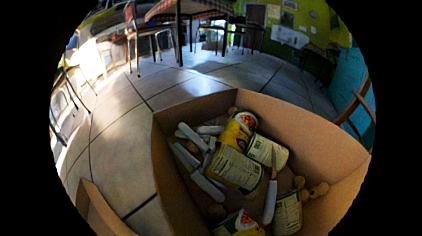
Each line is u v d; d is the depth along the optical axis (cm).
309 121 14.8
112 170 17.8
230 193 18.6
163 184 8.7
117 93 50.9
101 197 9.1
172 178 13.2
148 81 59.9
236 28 267.4
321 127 12.2
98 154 19.5
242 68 82.5
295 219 7.0
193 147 23.3
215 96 28.8
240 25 175.7
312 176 14.3
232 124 22.9
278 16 146.0
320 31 76.5
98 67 68.8
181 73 67.5
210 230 10.0
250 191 14.5
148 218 11.8
